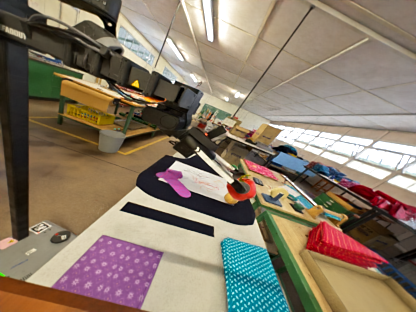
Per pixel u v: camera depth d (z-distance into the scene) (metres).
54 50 0.224
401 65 1.770
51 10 2.492
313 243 0.558
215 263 0.398
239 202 0.760
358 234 2.339
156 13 2.901
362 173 3.906
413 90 2.103
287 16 1.744
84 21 0.288
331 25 1.627
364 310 0.419
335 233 0.630
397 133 3.748
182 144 0.329
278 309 0.327
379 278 0.575
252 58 3.117
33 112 2.129
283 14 1.739
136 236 0.383
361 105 3.204
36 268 0.592
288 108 6.109
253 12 1.892
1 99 0.346
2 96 0.341
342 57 2.033
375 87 2.389
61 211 0.967
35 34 0.222
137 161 1.966
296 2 1.532
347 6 1.371
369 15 1.364
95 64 0.213
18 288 0.053
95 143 1.982
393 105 2.680
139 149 2.349
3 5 0.243
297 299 1.028
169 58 5.975
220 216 0.592
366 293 0.483
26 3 0.279
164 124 0.261
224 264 0.402
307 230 0.731
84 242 0.325
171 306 0.282
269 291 0.357
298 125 8.327
